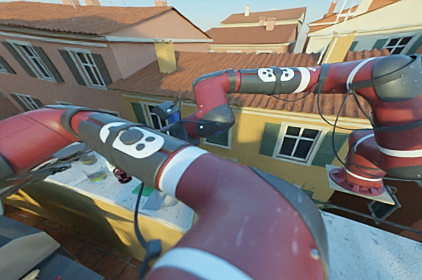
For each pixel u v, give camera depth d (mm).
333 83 526
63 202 1289
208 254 106
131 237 1202
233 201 156
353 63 493
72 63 9174
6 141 286
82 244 1636
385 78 427
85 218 1351
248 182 182
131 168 240
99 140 267
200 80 466
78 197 1098
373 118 518
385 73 429
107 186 936
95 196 896
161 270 104
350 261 643
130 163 239
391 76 423
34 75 10937
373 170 827
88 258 1541
